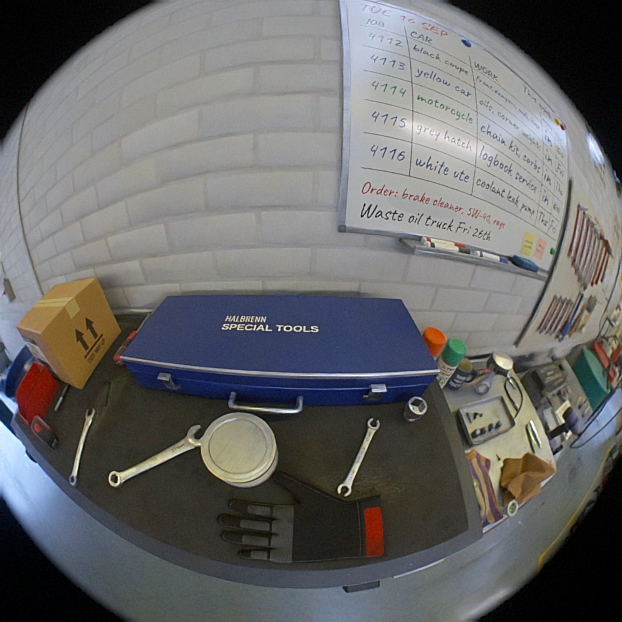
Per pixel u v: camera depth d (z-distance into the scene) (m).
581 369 0.599
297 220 0.441
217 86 0.241
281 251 0.485
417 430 0.301
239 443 0.255
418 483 0.229
